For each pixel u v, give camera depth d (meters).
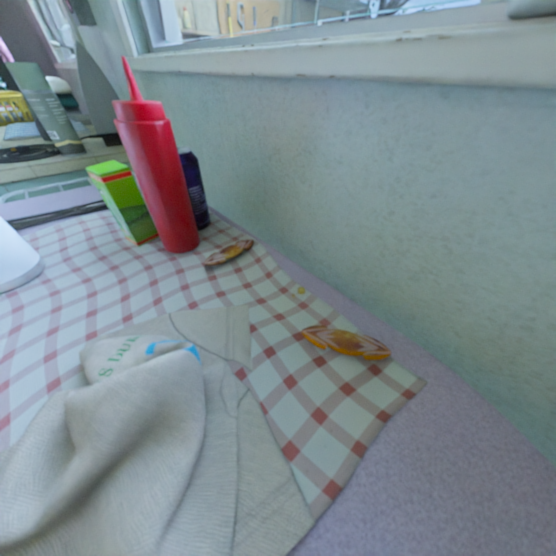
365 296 0.309
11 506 0.118
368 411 0.174
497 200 0.163
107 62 0.657
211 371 0.184
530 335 0.186
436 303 0.235
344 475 0.146
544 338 0.180
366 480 0.147
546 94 0.127
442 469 0.152
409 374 0.199
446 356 0.256
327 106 0.225
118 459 0.130
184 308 0.248
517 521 0.134
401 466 0.152
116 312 0.243
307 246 0.354
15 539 0.110
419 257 0.226
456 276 0.208
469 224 0.182
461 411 0.178
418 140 0.182
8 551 0.116
